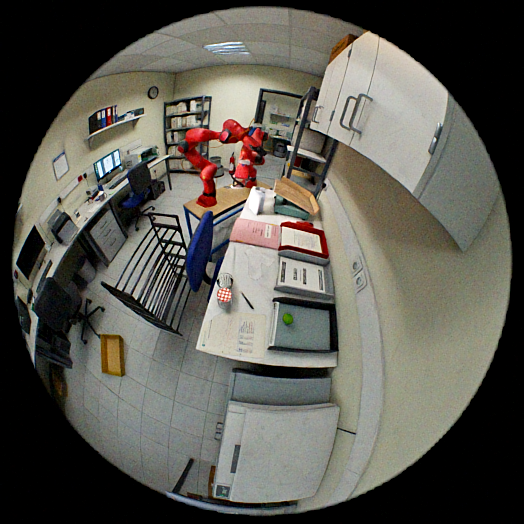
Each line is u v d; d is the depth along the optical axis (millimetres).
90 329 872
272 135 4407
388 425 167
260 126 718
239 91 1808
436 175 89
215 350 596
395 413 180
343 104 312
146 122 1561
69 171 549
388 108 123
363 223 698
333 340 675
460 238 128
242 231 1045
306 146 1434
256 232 1061
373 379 351
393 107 109
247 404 443
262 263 927
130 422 473
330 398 545
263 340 662
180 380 956
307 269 948
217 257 1803
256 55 872
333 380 599
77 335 726
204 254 836
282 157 4859
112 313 1099
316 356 640
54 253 528
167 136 2290
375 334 442
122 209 1976
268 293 815
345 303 742
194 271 721
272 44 510
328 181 1218
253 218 1171
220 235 2024
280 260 955
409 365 245
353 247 741
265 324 711
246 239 1006
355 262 693
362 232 701
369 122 201
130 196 1588
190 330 1257
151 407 695
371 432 195
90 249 1288
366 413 281
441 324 187
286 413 386
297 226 1136
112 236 1377
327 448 262
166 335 1169
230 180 3060
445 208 113
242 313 726
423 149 87
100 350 751
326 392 540
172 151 2603
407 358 266
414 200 347
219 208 1403
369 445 152
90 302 1024
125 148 1441
